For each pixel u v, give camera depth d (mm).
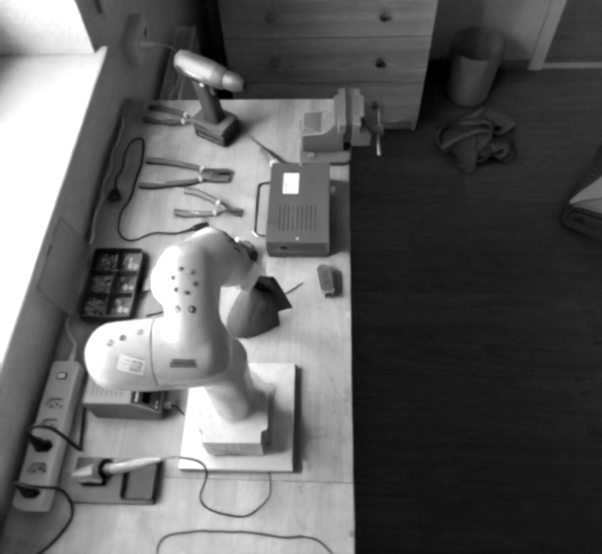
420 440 1949
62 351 1207
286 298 1153
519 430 1951
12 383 1075
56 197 1185
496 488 1855
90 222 1420
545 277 2265
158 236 1357
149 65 1872
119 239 1357
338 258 1299
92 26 1421
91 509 1035
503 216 2433
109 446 1095
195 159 1484
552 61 2941
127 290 1276
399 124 2713
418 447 1936
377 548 1778
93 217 1398
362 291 2271
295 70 2447
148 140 1529
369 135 1407
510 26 2734
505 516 1809
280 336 1202
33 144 1270
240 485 1045
